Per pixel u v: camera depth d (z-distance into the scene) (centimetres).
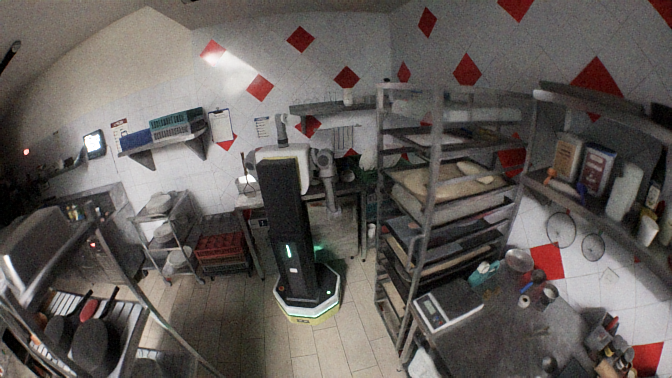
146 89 163.7
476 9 92.6
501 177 99.8
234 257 192.2
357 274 209.5
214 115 193.6
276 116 122.3
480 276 83.1
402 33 179.2
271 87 198.7
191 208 223.2
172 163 199.7
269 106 205.2
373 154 205.4
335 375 118.1
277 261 140.3
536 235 86.0
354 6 170.5
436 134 64.3
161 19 140.4
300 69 198.3
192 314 159.3
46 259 21.9
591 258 51.5
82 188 170.1
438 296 80.9
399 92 212.8
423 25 146.7
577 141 50.1
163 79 166.1
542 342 49.0
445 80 142.3
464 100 87.8
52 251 25.1
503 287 81.2
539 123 77.9
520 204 96.8
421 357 64.3
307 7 165.5
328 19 184.0
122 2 97.0
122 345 39.7
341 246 212.3
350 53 202.2
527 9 61.5
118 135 168.9
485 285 85.3
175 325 144.2
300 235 128.4
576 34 42.8
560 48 53.9
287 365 125.3
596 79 41.6
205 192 220.9
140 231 207.9
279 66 192.7
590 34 36.1
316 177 209.4
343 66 206.0
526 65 75.9
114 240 156.1
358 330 152.4
